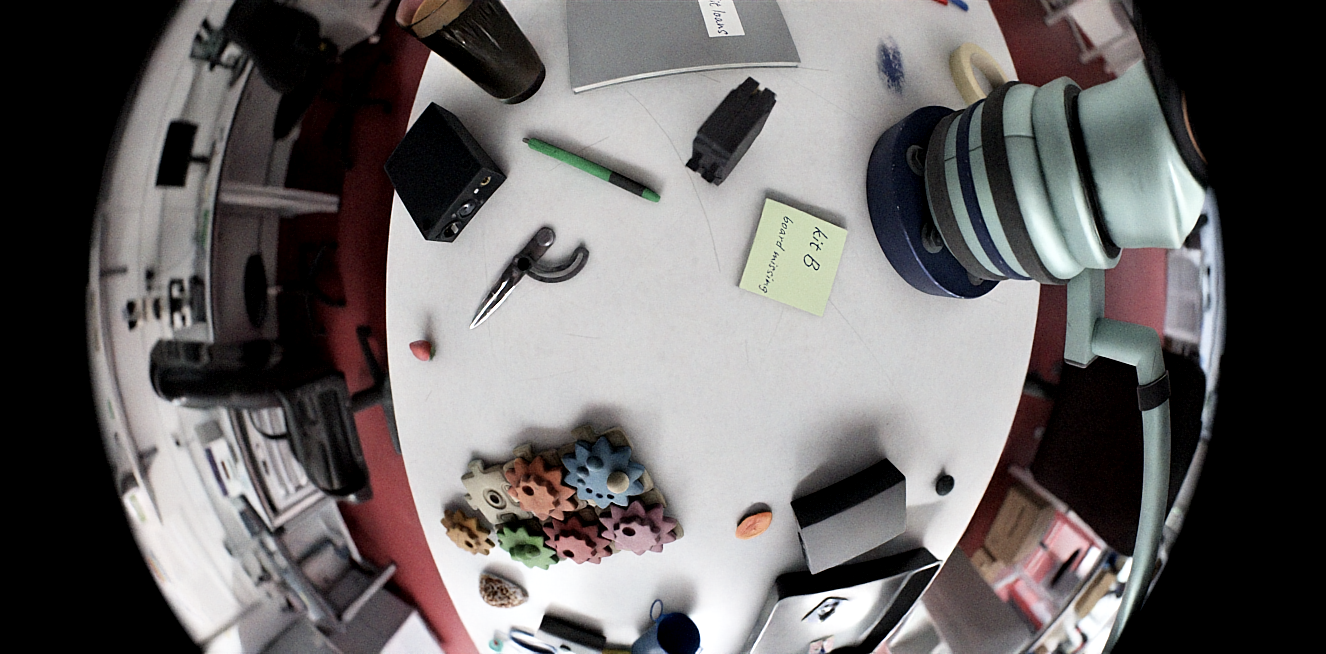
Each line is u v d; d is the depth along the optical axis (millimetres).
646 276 272
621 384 283
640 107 257
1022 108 82
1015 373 242
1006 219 113
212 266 423
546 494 270
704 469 285
